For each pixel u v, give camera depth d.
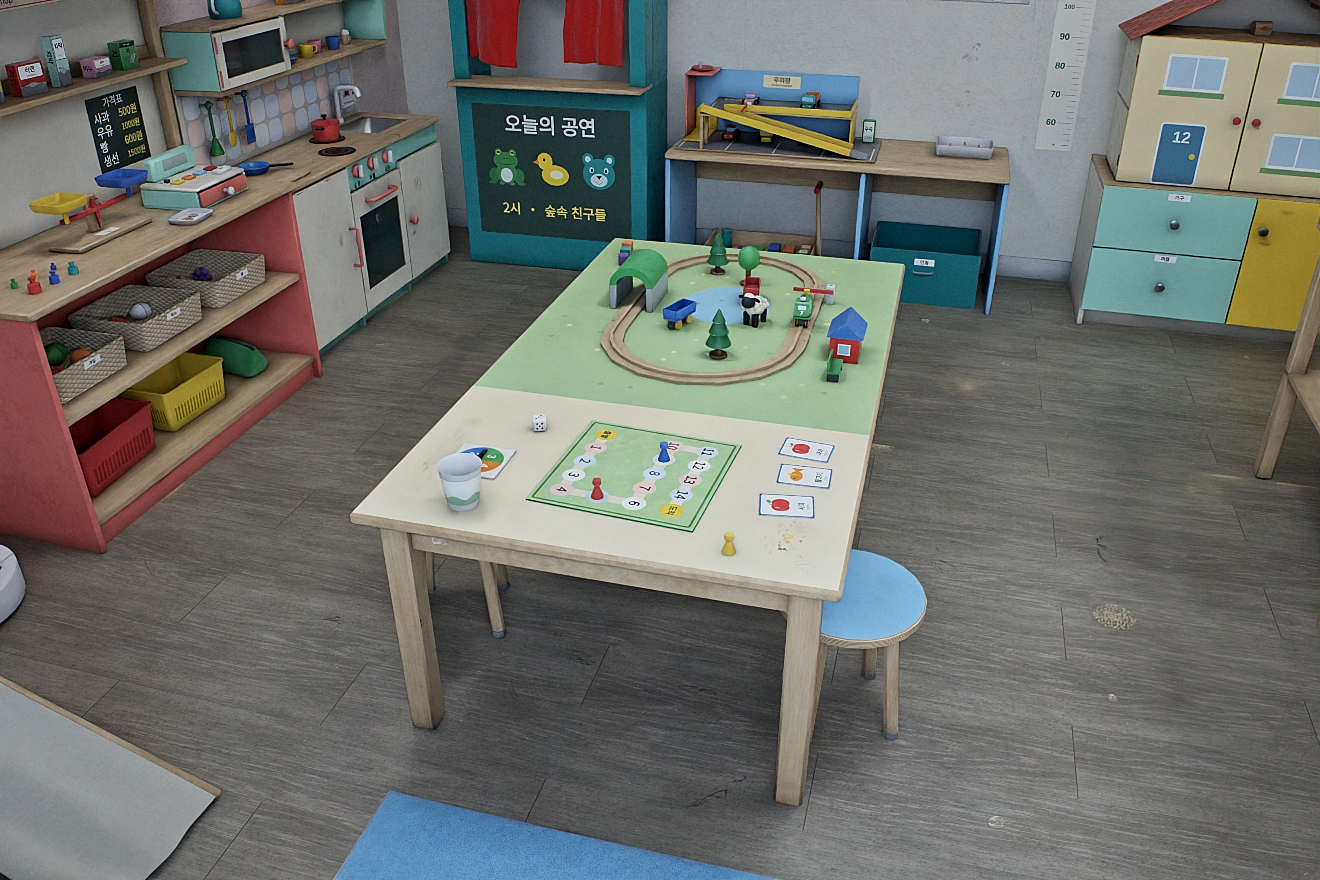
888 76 3.824
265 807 1.784
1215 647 2.145
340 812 1.777
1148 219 3.394
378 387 3.202
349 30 3.805
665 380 2.107
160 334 2.638
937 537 2.501
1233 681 2.054
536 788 1.828
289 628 2.204
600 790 1.824
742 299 2.310
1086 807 1.783
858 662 2.115
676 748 1.911
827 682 2.064
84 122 2.680
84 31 2.634
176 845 1.687
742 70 3.866
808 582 1.531
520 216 4.038
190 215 2.679
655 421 1.962
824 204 4.118
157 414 2.778
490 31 3.718
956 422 3.006
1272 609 2.252
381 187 3.570
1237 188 3.337
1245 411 3.068
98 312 2.712
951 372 3.295
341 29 3.679
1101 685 2.050
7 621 2.214
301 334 3.198
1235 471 2.766
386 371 3.301
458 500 1.681
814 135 3.683
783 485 1.765
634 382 2.106
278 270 3.107
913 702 2.014
